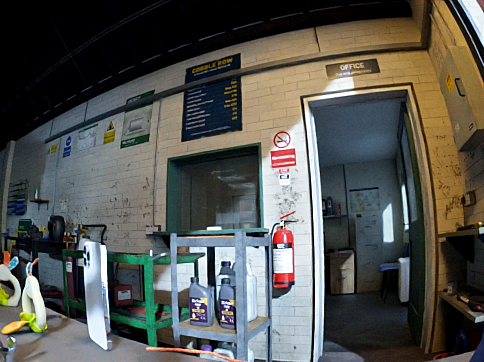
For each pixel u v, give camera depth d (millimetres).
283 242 1952
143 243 2633
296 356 1904
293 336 1949
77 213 3131
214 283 1616
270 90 2385
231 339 1141
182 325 1270
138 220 2703
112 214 2866
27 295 332
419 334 1729
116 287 1774
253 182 6480
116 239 2787
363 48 2060
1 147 4670
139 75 3050
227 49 2655
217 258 2307
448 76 1293
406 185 2630
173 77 2864
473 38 918
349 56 2151
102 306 319
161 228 2576
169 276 2457
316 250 2014
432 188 1796
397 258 4976
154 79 2979
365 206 5428
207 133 2551
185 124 2669
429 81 1841
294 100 2283
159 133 2786
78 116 3495
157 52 3027
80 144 3336
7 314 351
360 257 4709
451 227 1631
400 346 1805
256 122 2383
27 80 3621
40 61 3227
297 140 2216
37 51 3136
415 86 1889
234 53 2611
